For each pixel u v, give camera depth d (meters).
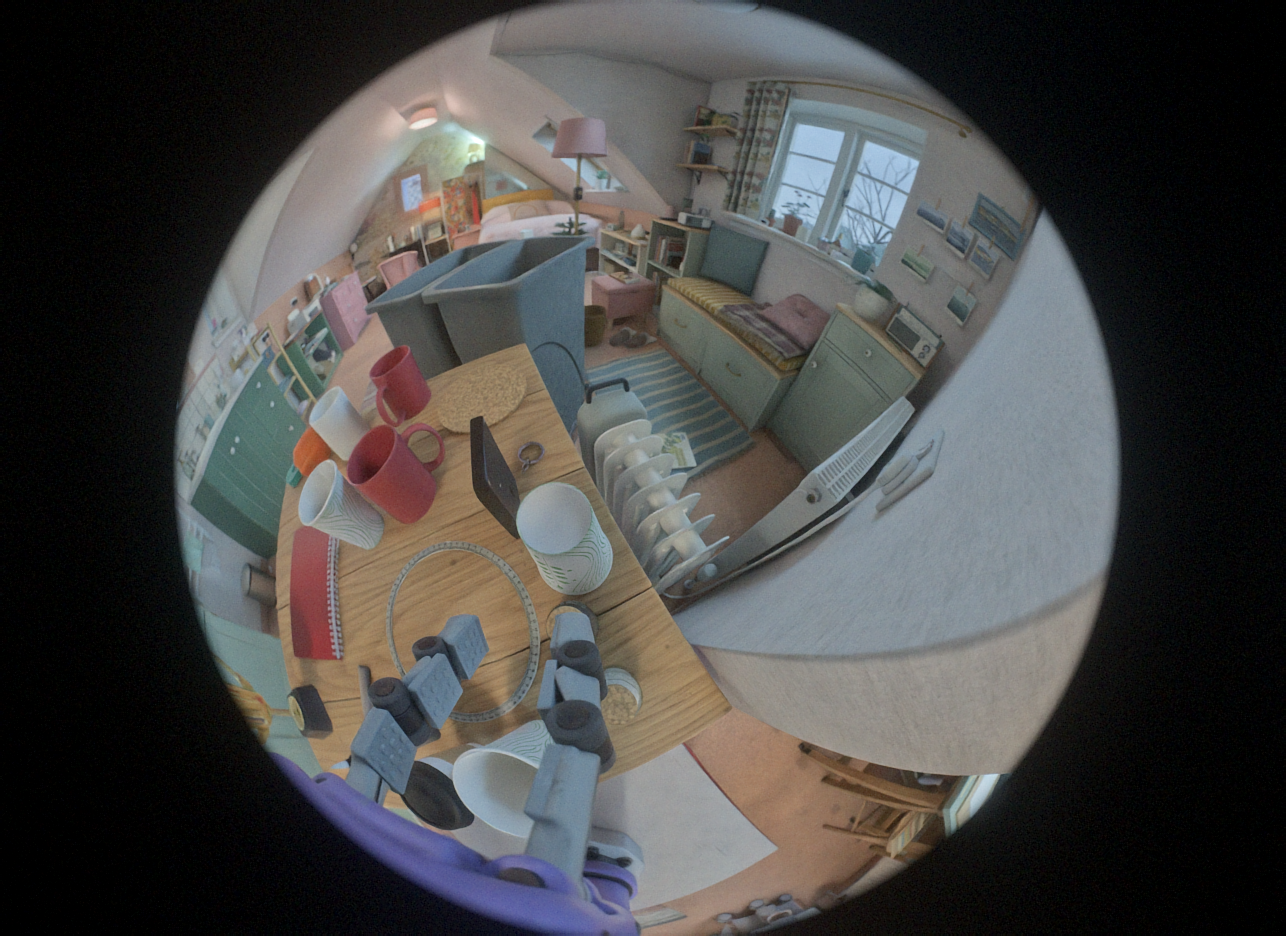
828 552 0.272
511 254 0.613
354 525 0.179
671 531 0.475
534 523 0.173
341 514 0.158
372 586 0.193
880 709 0.055
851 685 0.072
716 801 0.183
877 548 0.156
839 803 0.339
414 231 2.096
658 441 0.569
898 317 0.688
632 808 0.174
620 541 0.280
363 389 1.331
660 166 1.149
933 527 0.100
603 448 0.574
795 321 1.095
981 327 0.405
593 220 2.162
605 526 0.287
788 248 1.093
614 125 0.768
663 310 1.695
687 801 0.185
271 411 0.525
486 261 0.528
